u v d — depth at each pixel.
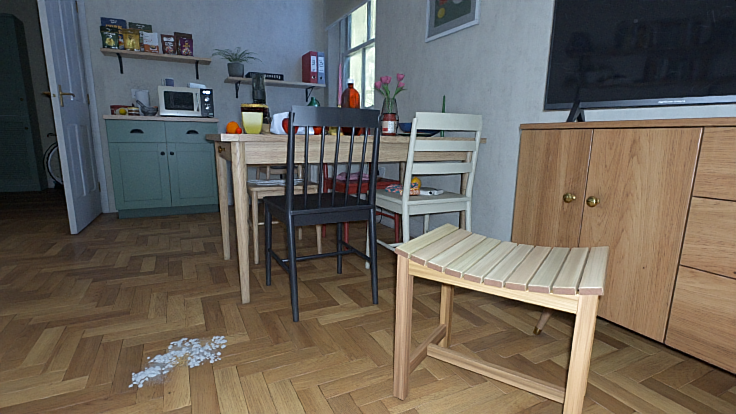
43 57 4.965
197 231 2.964
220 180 2.193
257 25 3.915
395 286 1.919
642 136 1.030
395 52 2.930
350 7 3.535
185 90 3.381
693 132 0.929
